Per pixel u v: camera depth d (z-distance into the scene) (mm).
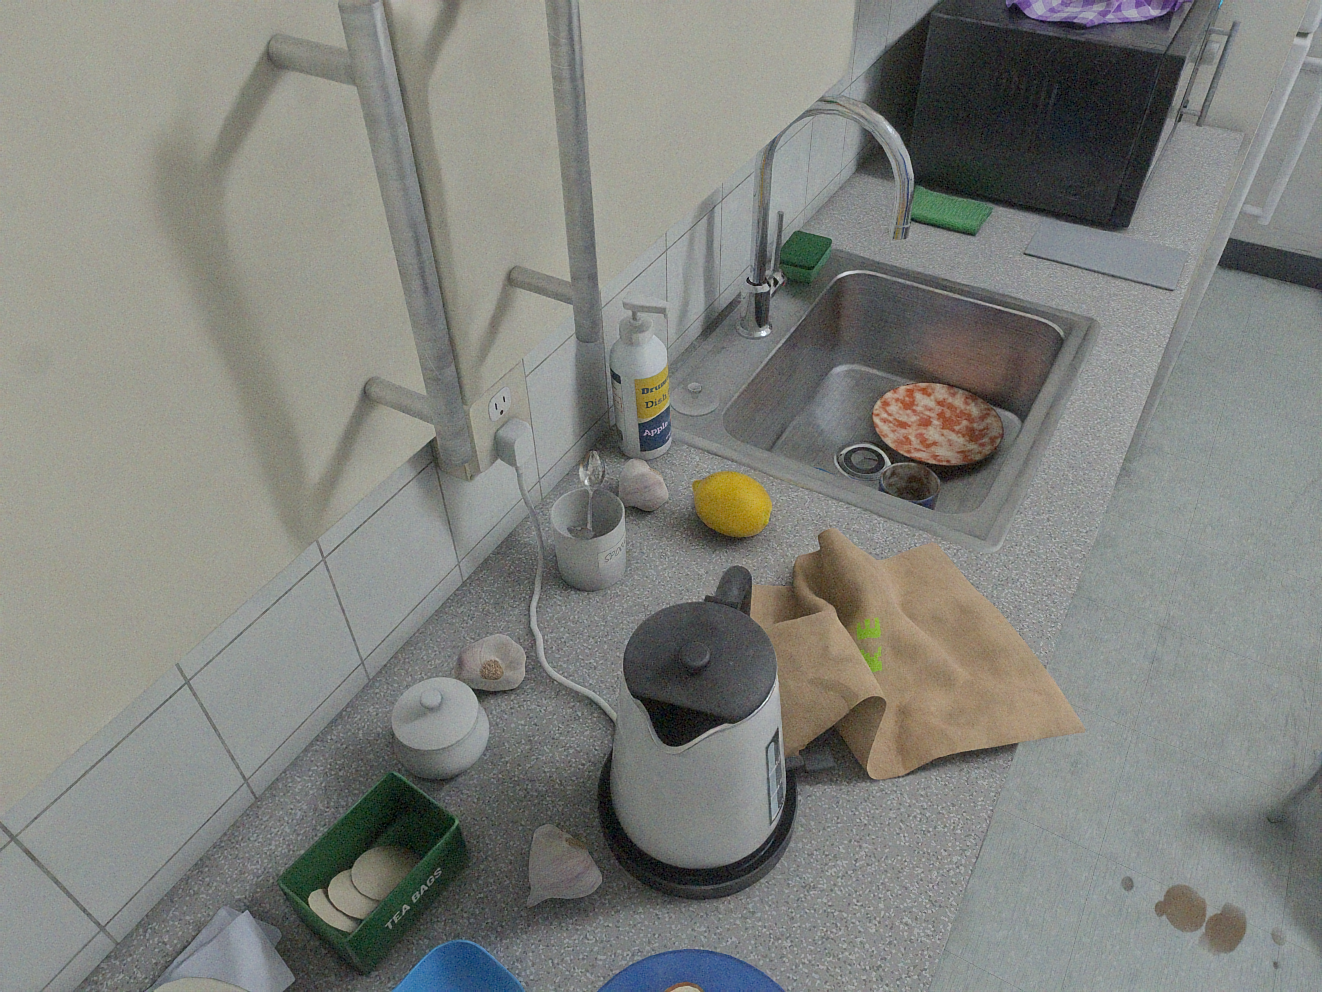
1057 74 1535
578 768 936
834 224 1672
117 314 283
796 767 891
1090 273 1553
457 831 826
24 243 253
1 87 236
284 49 293
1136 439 2474
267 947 791
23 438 271
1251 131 1903
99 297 276
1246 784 1917
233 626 812
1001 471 1223
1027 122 1601
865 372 1656
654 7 471
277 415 350
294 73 307
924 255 1597
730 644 761
